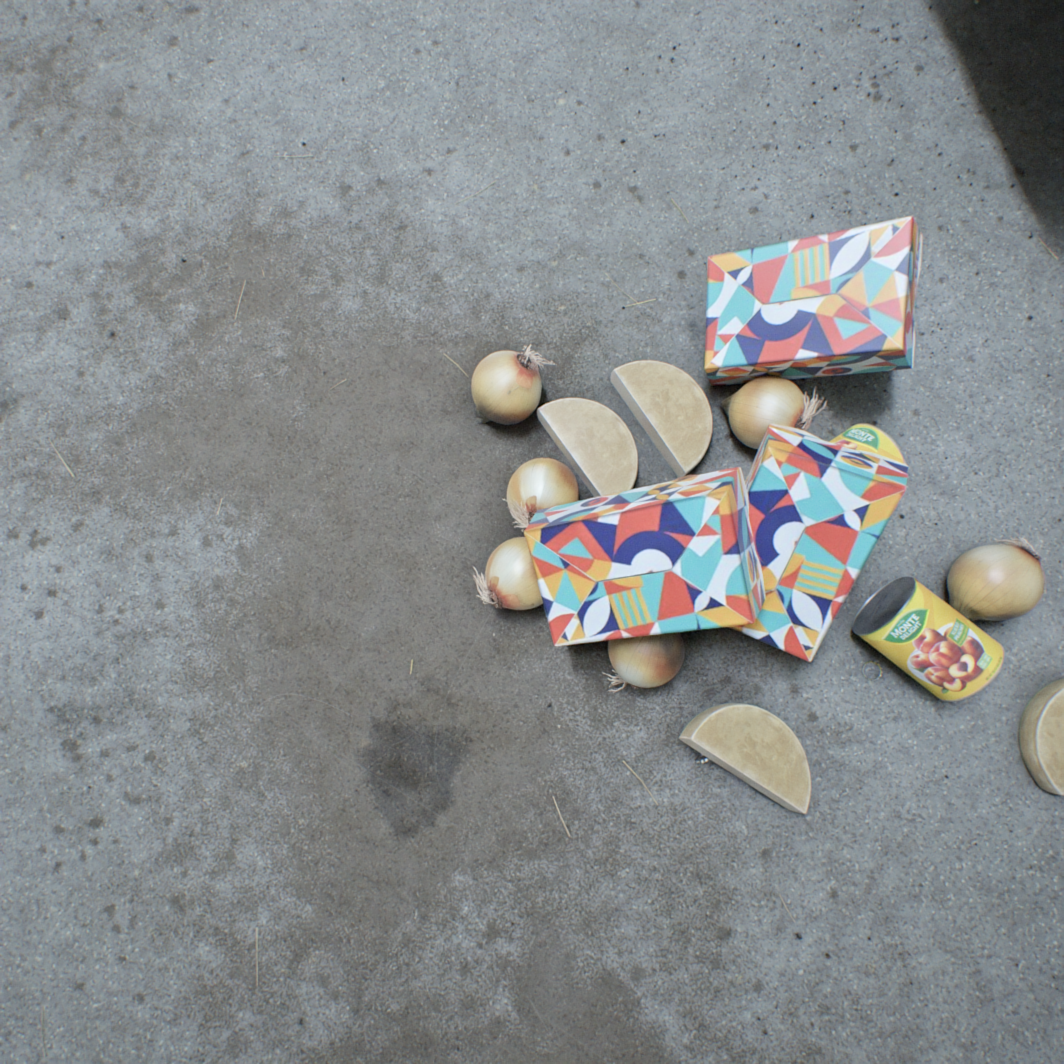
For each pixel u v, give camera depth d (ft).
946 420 2.094
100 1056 1.934
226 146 2.336
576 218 2.243
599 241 2.228
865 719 1.978
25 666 2.105
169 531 2.148
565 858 1.958
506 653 2.049
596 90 2.307
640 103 2.293
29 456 2.204
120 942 1.977
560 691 2.026
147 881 1.998
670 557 1.514
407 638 2.068
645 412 2.036
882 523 1.534
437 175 2.287
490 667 2.045
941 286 2.157
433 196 2.276
